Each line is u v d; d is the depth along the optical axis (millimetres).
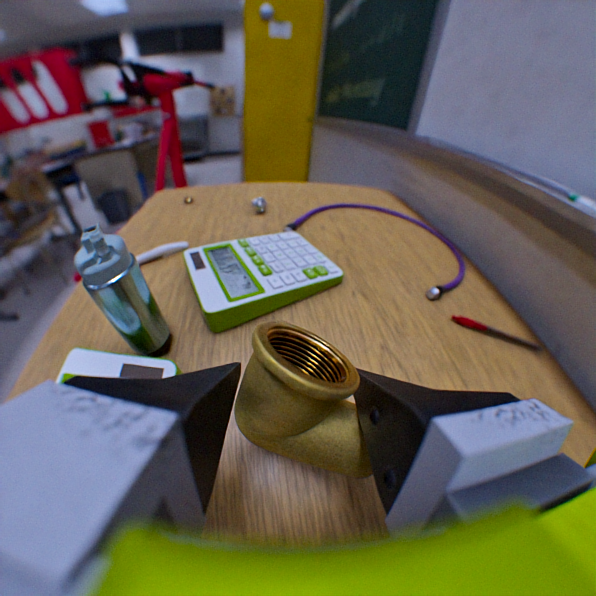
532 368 166
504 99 188
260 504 97
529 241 217
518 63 153
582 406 131
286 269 216
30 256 1421
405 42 323
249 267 210
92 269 91
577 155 131
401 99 400
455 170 299
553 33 108
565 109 128
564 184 152
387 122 480
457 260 302
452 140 301
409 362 172
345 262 263
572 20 89
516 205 214
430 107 325
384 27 367
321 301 215
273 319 195
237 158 4009
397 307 217
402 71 365
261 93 1027
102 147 1497
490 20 159
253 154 1316
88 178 1612
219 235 290
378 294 228
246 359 166
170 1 1773
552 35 110
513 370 165
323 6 695
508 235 249
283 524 90
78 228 1606
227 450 118
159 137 2064
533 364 169
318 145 1176
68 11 1419
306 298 216
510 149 205
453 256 309
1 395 607
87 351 123
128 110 1051
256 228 308
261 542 82
